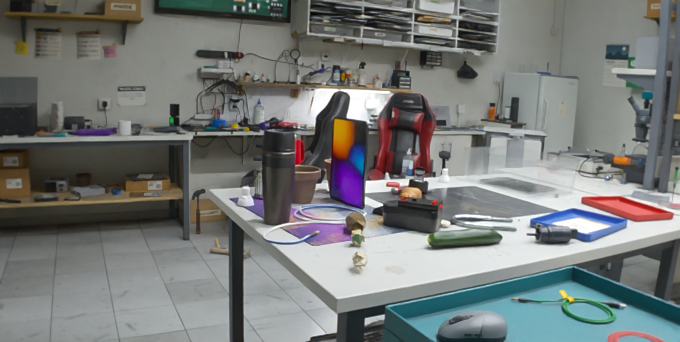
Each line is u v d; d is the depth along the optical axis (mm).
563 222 1420
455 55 5301
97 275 2859
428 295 964
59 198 3341
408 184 1699
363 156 1446
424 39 4664
